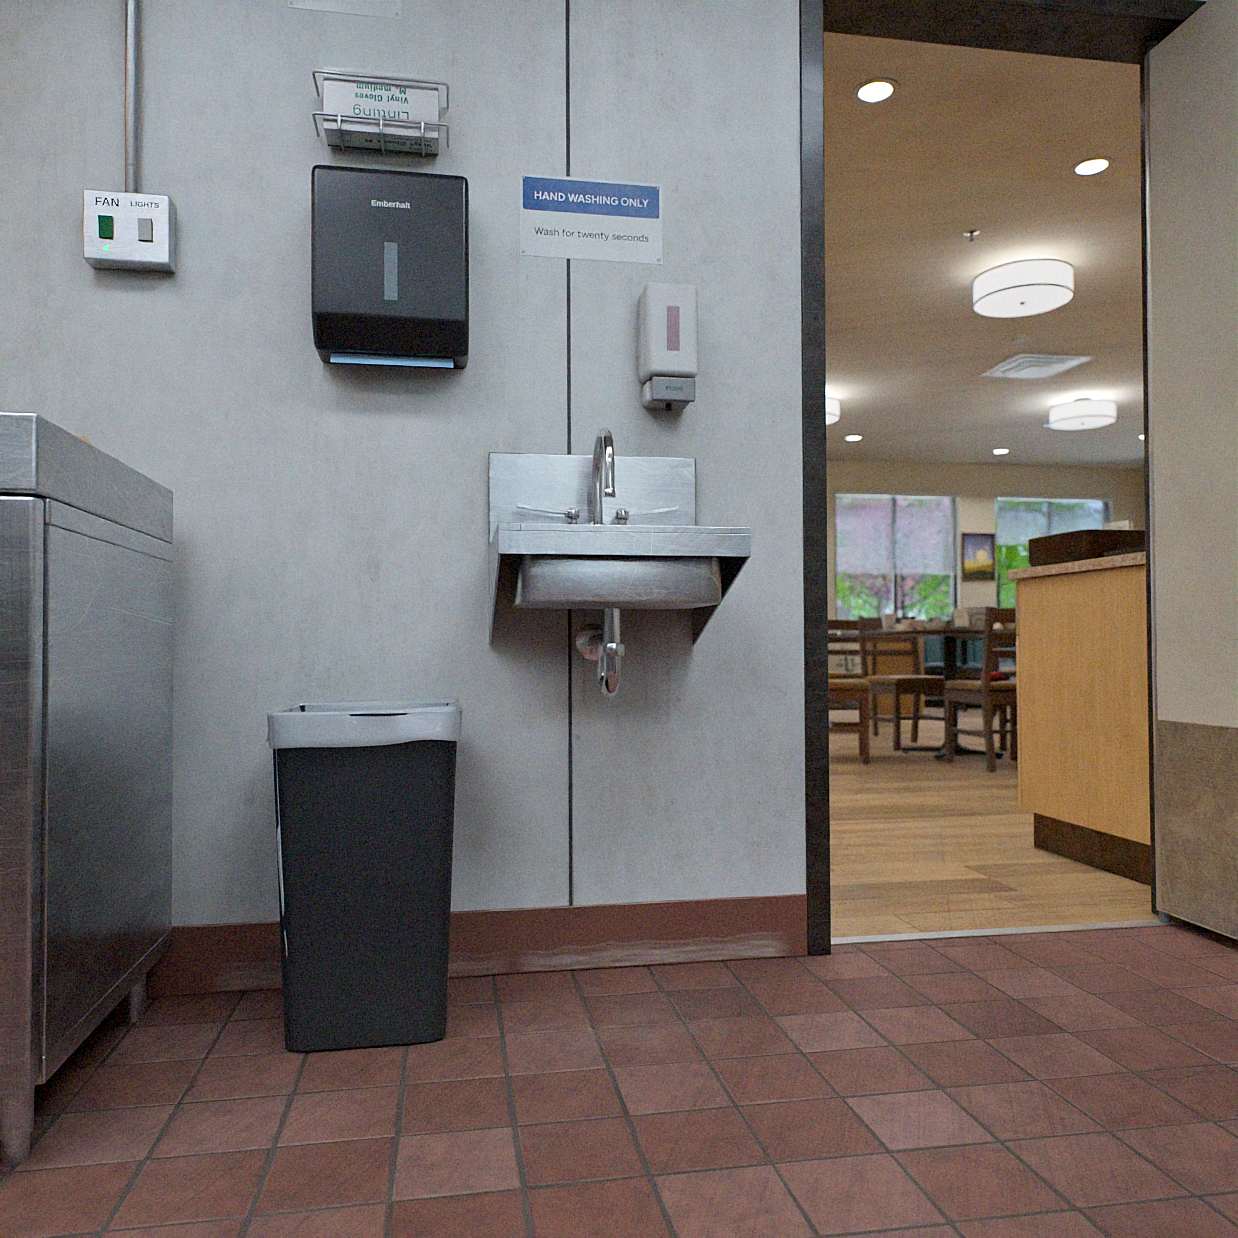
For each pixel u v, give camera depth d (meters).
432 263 1.852
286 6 1.942
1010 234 5.008
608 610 1.783
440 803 1.624
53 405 1.853
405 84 1.904
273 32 1.937
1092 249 5.206
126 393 1.875
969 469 11.257
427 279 1.850
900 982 1.915
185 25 1.908
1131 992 1.860
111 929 1.481
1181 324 2.245
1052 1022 1.717
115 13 1.887
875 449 10.437
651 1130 1.335
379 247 1.836
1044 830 3.143
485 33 2.009
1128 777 2.756
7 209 1.846
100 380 1.868
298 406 1.929
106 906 1.459
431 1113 1.388
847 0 2.199
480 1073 1.512
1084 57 2.419
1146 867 2.687
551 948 1.984
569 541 1.624
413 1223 1.123
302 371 1.932
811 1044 1.620
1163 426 2.302
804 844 2.091
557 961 1.985
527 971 1.975
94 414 1.865
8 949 1.197
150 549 1.675
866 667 6.530
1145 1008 1.778
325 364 1.940
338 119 1.867
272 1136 1.326
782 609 2.094
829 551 10.944
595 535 1.632
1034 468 11.399
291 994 1.590
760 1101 1.418
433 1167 1.243
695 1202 1.163
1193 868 2.209
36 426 1.217
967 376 7.633
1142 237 2.440
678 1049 1.598
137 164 1.871
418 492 1.966
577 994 1.858
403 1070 1.532
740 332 2.090
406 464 1.963
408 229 1.846
